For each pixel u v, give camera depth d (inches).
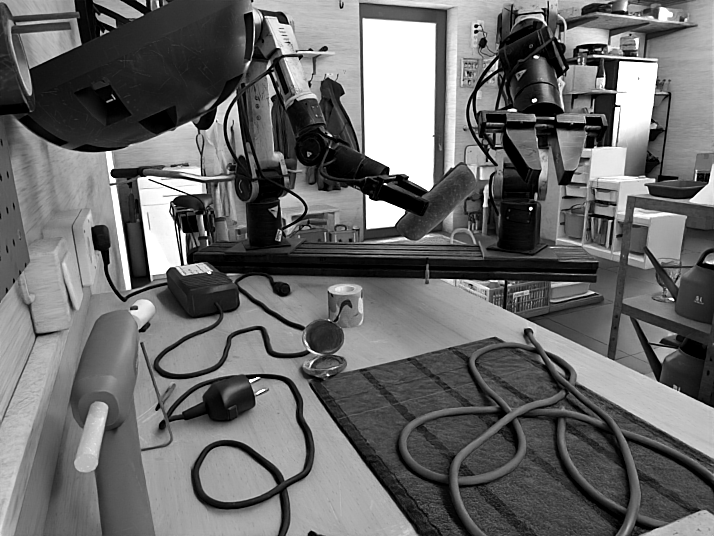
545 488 15.26
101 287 53.86
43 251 20.02
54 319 20.51
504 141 24.33
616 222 168.82
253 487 15.88
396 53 198.26
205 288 30.11
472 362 22.91
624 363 99.06
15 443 13.40
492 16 202.29
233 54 20.31
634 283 147.50
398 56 198.90
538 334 26.84
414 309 30.94
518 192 35.28
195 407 19.05
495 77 198.28
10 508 11.34
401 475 16.04
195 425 19.31
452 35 200.97
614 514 14.11
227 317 30.35
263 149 38.11
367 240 210.76
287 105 33.84
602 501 14.34
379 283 36.16
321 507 14.98
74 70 17.10
